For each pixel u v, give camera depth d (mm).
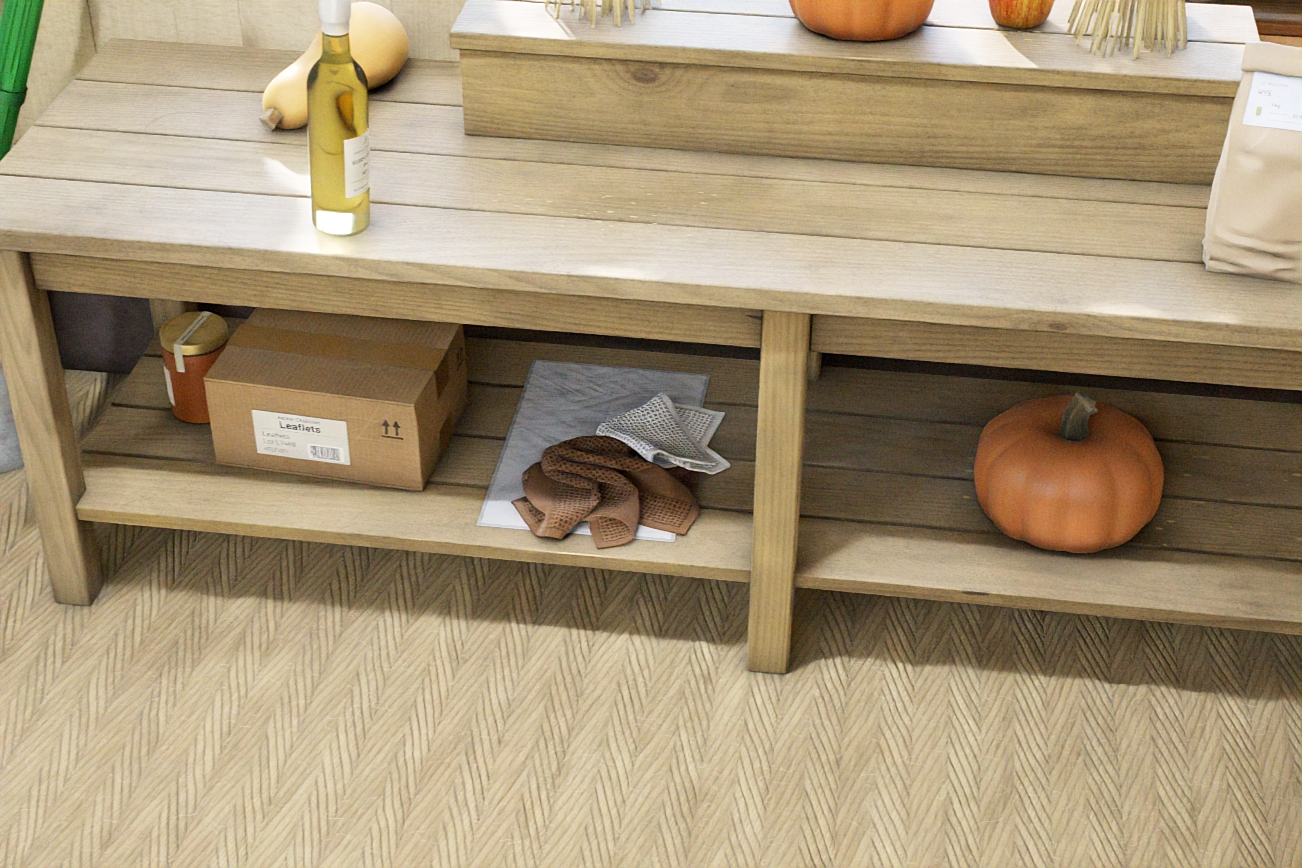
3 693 2327
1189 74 2142
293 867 2106
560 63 2239
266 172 2231
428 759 2239
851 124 2231
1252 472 2442
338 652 2387
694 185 2210
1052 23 2253
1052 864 2114
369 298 2153
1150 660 2381
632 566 2304
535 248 2093
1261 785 2211
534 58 2240
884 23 2184
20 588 2485
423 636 2412
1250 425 2526
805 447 2483
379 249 2090
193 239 2105
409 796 2192
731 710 2306
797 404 2128
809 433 2508
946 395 2579
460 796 2192
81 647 2394
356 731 2276
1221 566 2291
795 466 2175
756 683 2344
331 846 2131
